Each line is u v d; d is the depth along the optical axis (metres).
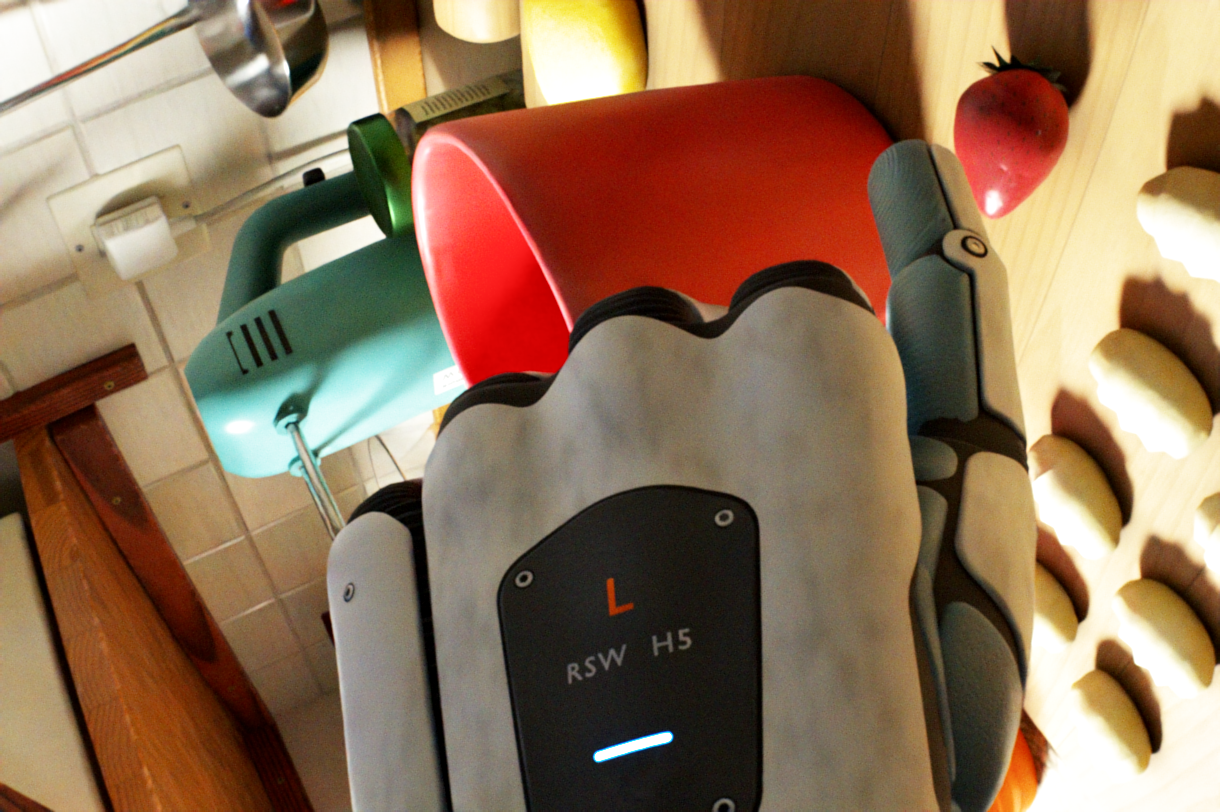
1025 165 0.191
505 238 0.296
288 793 1.011
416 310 0.498
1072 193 0.208
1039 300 0.230
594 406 0.131
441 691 0.119
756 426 0.123
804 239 0.233
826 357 0.124
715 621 0.109
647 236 0.216
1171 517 0.216
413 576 0.132
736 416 0.125
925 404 0.141
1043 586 0.257
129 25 0.527
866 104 0.257
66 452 0.683
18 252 0.582
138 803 0.512
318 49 0.495
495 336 0.305
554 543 0.124
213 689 0.959
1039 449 0.235
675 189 0.222
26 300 0.608
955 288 0.151
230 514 0.836
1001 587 0.115
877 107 0.254
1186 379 0.192
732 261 0.224
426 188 0.272
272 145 0.630
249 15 0.536
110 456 0.707
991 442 0.136
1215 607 0.213
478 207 0.285
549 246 0.208
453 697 0.118
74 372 0.658
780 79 0.263
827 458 0.116
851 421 0.119
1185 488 0.210
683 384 0.129
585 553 0.120
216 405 0.475
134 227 0.588
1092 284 0.214
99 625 0.575
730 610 0.110
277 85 0.541
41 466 0.639
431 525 0.134
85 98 0.542
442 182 0.272
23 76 0.513
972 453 0.132
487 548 0.128
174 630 0.871
